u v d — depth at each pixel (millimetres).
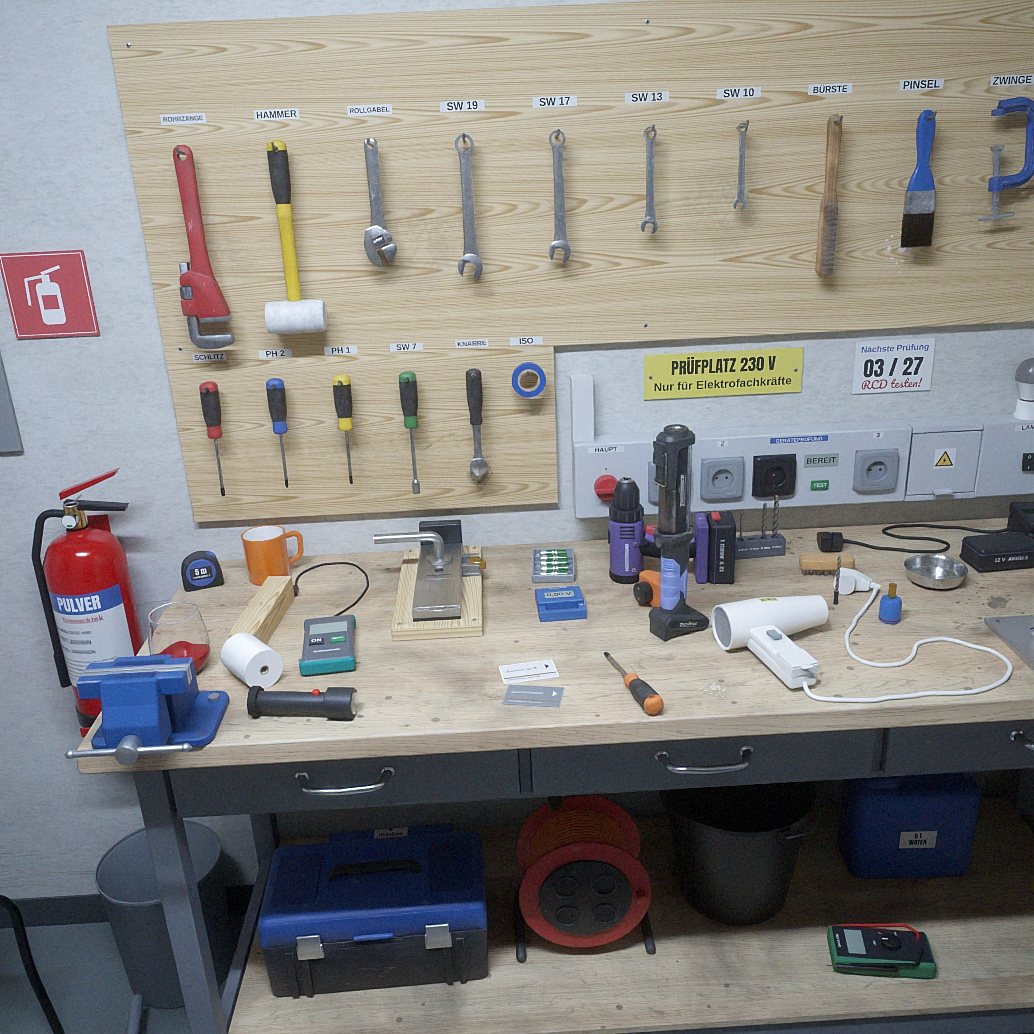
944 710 1418
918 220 1730
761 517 2006
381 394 1862
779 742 1495
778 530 2010
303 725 1431
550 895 1773
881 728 1509
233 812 1507
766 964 1817
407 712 1450
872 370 1896
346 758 1412
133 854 2160
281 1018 1753
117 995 2124
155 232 1740
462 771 1494
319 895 1778
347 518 1974
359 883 1802
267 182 1716
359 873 1814
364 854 1872
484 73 1664
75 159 1709
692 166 1731
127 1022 1985
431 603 1663
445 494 1941
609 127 1703
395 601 1787
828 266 1761
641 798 2253
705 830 1808
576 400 1858
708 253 1788
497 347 1837
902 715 1419
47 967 2204
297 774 1481
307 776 1483
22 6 1620
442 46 1647
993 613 1650
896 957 1772
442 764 1488
